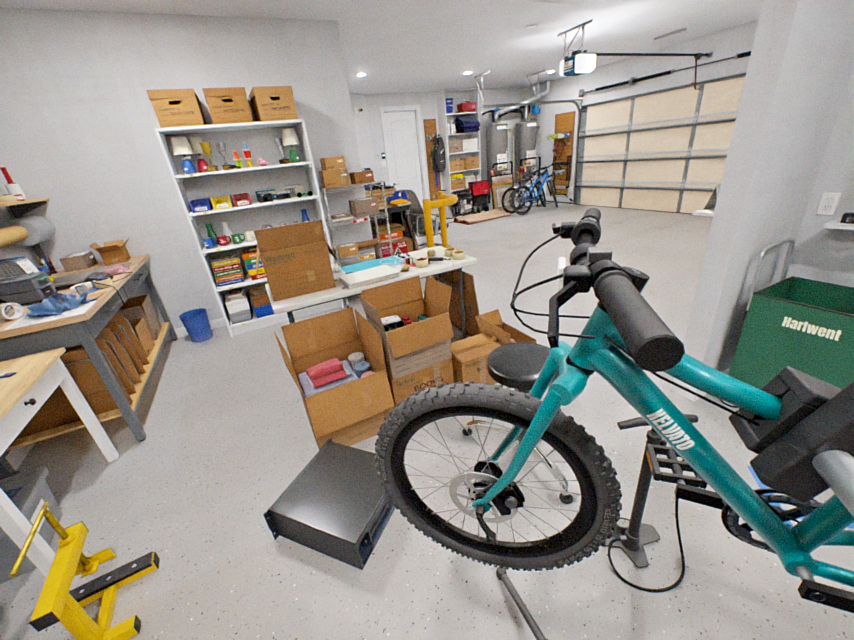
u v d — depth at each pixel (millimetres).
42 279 2261
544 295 3871
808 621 1175
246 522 1721
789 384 492
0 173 2885
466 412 672
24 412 1586
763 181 1704
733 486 557
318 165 3902
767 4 1456
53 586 1175
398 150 8418
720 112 5861
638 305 292
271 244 2200
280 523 1583
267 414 2470
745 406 504
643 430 1992
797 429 467
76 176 3087
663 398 541
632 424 1168
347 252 3993
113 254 3133
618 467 1789
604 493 641
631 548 1415
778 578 1292
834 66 1645
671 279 3915
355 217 3941
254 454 2131
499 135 8695
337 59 3653
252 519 1733
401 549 1527
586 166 8327
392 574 1439
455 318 3328
